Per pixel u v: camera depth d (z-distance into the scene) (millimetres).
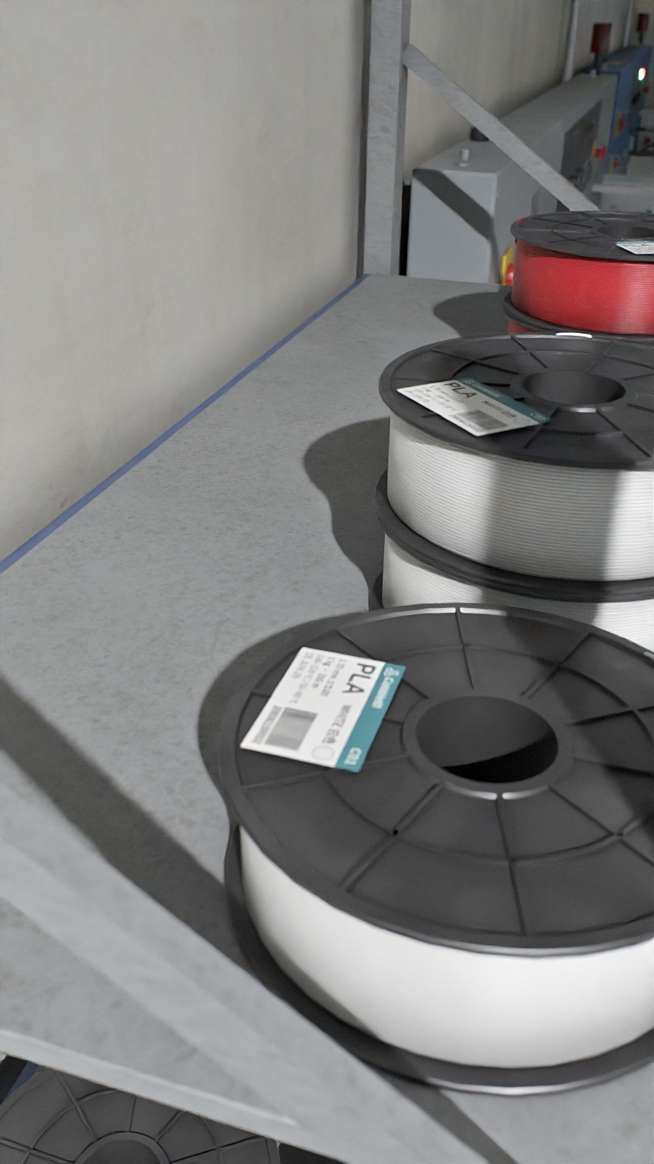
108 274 756
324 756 376
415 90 1505
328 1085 265
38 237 665
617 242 848
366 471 771
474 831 346
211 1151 661
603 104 2887
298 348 1036
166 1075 339
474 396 517
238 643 564
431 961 319
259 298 1050
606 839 342
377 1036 345
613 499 462
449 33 1648
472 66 1857
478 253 1460
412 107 1504
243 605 599
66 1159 657
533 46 2490
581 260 829
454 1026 330
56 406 718
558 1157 317
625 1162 316
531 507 471
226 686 529
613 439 475
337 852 337
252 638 568
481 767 428
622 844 342
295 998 361
